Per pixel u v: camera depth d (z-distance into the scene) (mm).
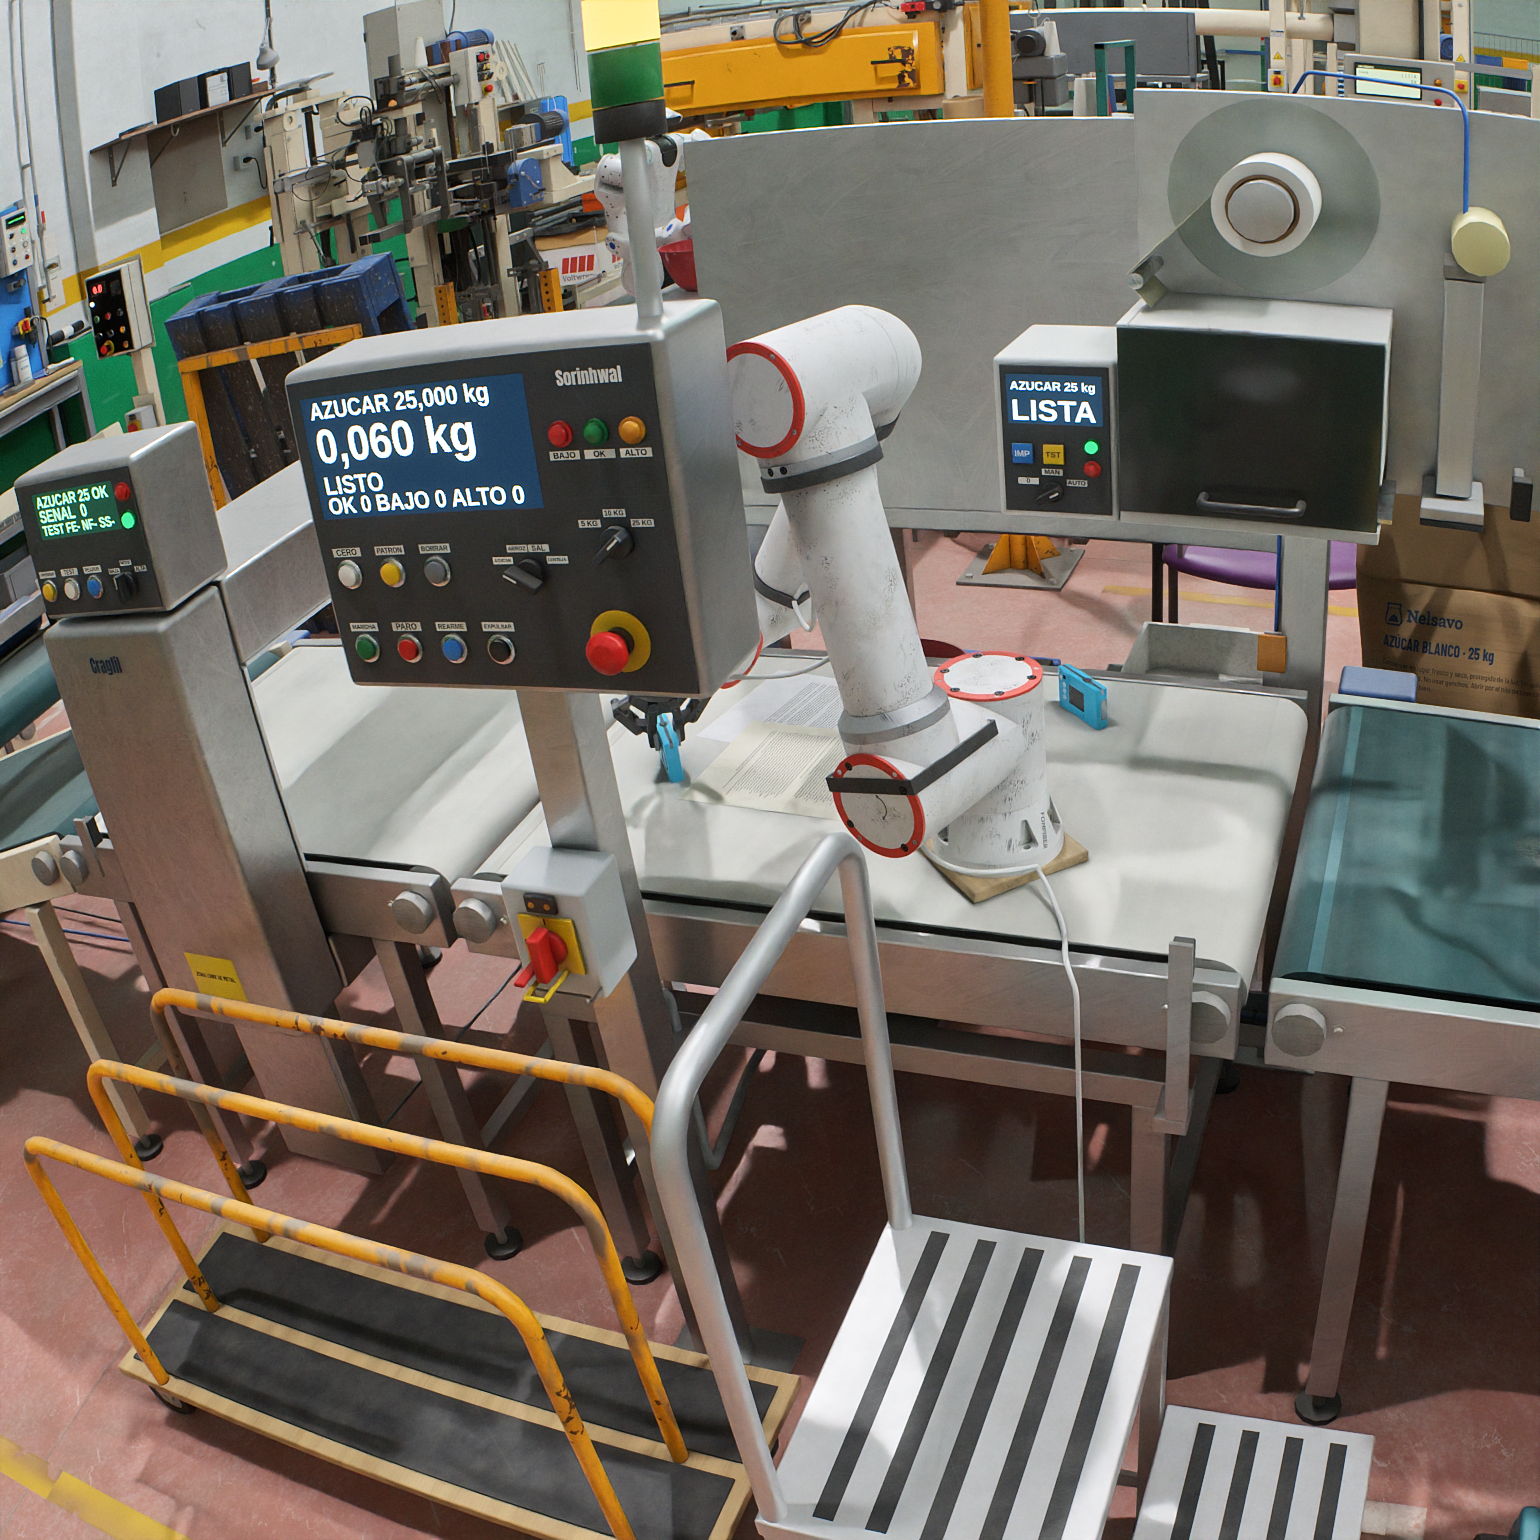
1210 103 1347
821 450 1299
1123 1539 1789
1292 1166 2287
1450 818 1745
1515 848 1690
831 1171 2325
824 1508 1279
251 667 2369
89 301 4020
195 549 1462
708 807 1836
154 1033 2678
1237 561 3033
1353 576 2990
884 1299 1472
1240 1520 1525
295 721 2145
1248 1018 2239
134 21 4608
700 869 1726
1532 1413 1890
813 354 1259
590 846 1463
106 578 1433
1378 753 1870
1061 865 1681
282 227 4606
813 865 1185
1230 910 1616
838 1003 1675
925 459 2161
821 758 1913
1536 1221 2163
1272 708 1972
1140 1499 1746
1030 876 1665
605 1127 1977
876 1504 1281
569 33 8340
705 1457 1737
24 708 2085
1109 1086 1668
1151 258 1455
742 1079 2099
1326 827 1739
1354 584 2994
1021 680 1566
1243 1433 1614
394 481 1198
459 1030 2640
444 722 2085
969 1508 1276
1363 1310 2056
